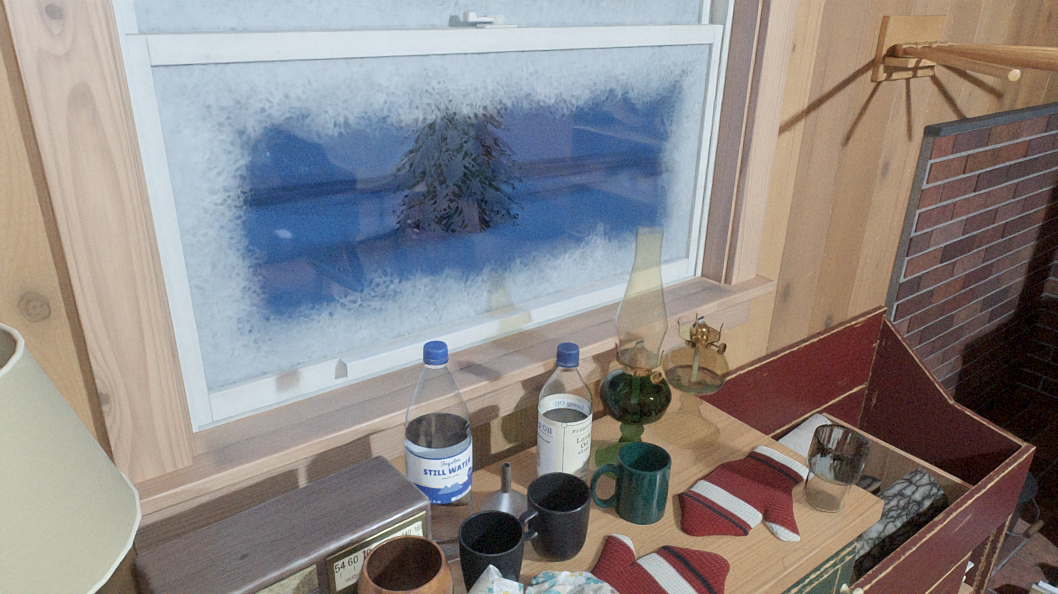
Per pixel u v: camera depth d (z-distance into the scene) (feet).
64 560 1.889
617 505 3.609
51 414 1.964
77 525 1.944
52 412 1.973
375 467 3.027
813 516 3.654
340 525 2.701
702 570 3.233
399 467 3.902
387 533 2.749
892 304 6.824
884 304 6.896
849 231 6.033
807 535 3.526
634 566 3.271
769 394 5.934
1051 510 7.881
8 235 2.497
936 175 6.426
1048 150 7.862
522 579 3.222
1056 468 8.584
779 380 5.959
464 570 3.032
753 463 3.990
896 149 6.063
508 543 3.192
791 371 6.033
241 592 2.418
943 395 6.455
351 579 2.701
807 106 5.104
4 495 1.779
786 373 5.992
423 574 2.641
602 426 4.352
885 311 6.759
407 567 2.634
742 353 5.637
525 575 3.244
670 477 3.916
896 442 6.915
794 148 5.164
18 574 1.789
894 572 4.772
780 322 5.835
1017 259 8.447
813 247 5.767
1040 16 6.922
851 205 5.914
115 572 3.126
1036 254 8.769
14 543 1.787
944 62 4.603
